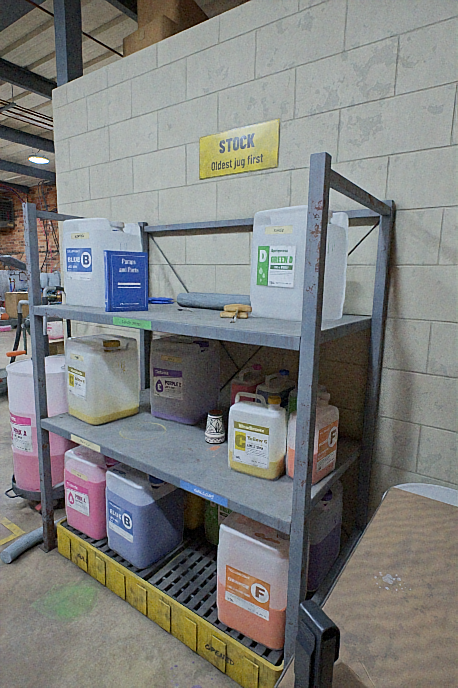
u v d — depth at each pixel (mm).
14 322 4178
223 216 1929
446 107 1346
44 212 1731
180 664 1390
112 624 1543
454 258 1388
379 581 612
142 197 2231
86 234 1633
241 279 1914
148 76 2095
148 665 1384
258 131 1761
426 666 479
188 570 1642
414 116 1405
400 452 1579
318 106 1597
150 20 2590
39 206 9981
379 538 714
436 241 1414
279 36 1654
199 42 1885
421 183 1418
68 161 2578
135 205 2271
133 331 2416
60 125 2579
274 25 1661
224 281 1974
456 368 1427
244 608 1311
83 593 1689
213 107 1885
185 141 2006
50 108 5265
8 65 4172
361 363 1625
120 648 1445
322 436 1281
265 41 1693
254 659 1270
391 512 795
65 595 1677
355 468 1697
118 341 1793
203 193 1982
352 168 1550
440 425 1481
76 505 1831
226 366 2033
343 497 1746
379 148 1484
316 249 951
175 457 1471
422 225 1433
